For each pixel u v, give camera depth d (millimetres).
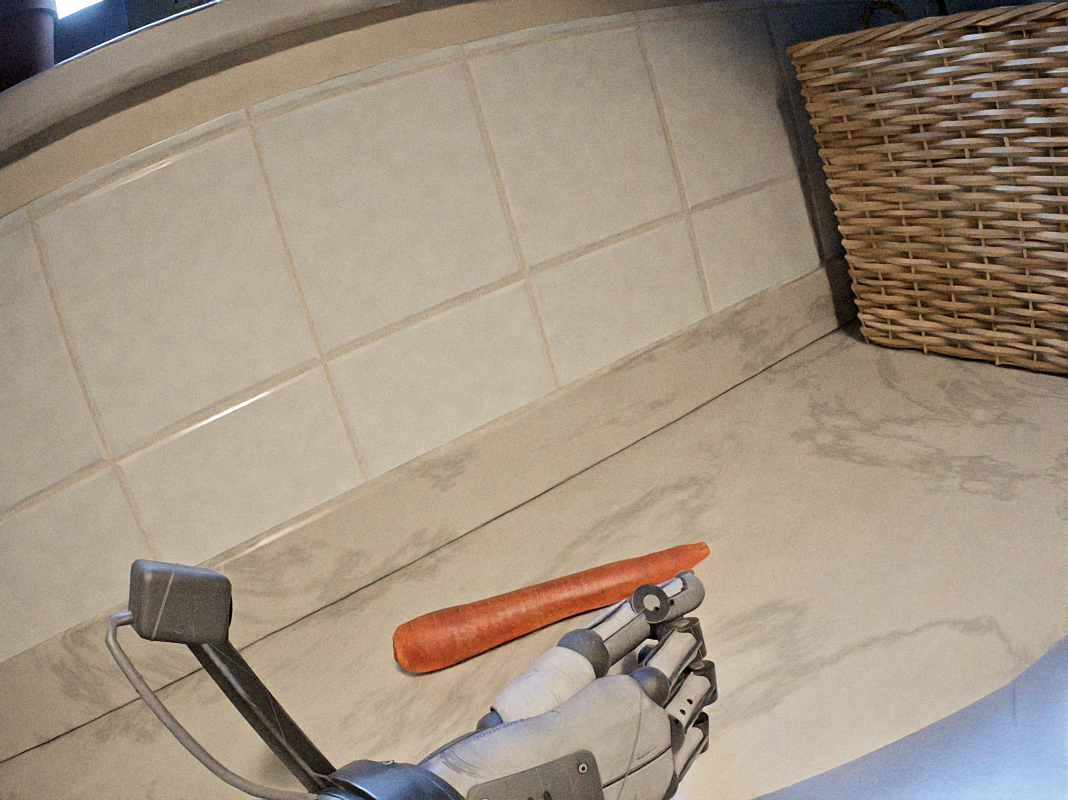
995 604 281
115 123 370
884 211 522
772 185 610
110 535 400
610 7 518
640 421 562
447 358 494
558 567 437
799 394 556
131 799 316
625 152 534
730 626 340
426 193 468
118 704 400
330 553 462
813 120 541
